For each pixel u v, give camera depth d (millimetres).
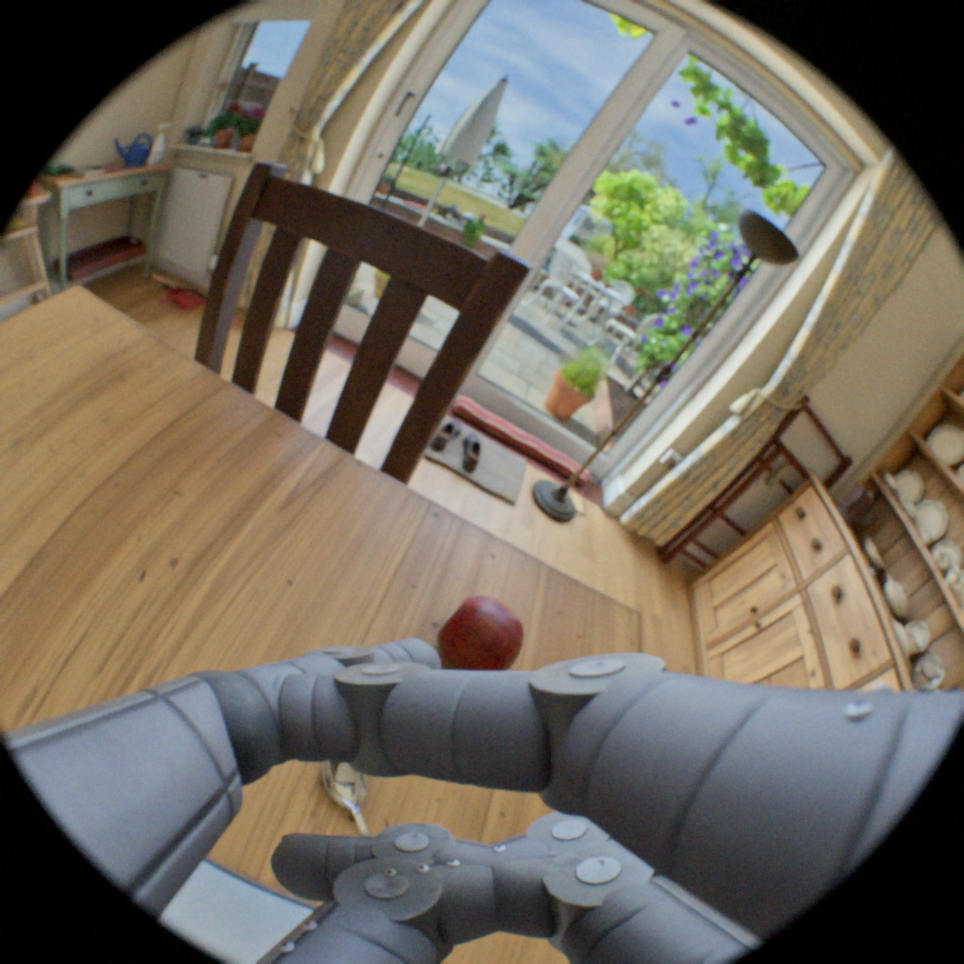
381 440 1580
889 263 693
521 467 1887
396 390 1865
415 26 706
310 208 355
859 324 931
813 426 1406
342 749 55
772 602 1303
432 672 62
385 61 846
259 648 235
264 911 98
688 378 1706
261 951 73
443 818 206
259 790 165
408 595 328
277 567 284
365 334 431
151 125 862
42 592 143
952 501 697
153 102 742
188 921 66
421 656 104
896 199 508
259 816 152
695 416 1599
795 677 988
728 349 1495
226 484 305
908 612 785
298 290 1683
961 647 457
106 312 334
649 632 1555
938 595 654
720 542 1987
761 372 1367
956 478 632
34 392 209
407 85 1024
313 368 467
